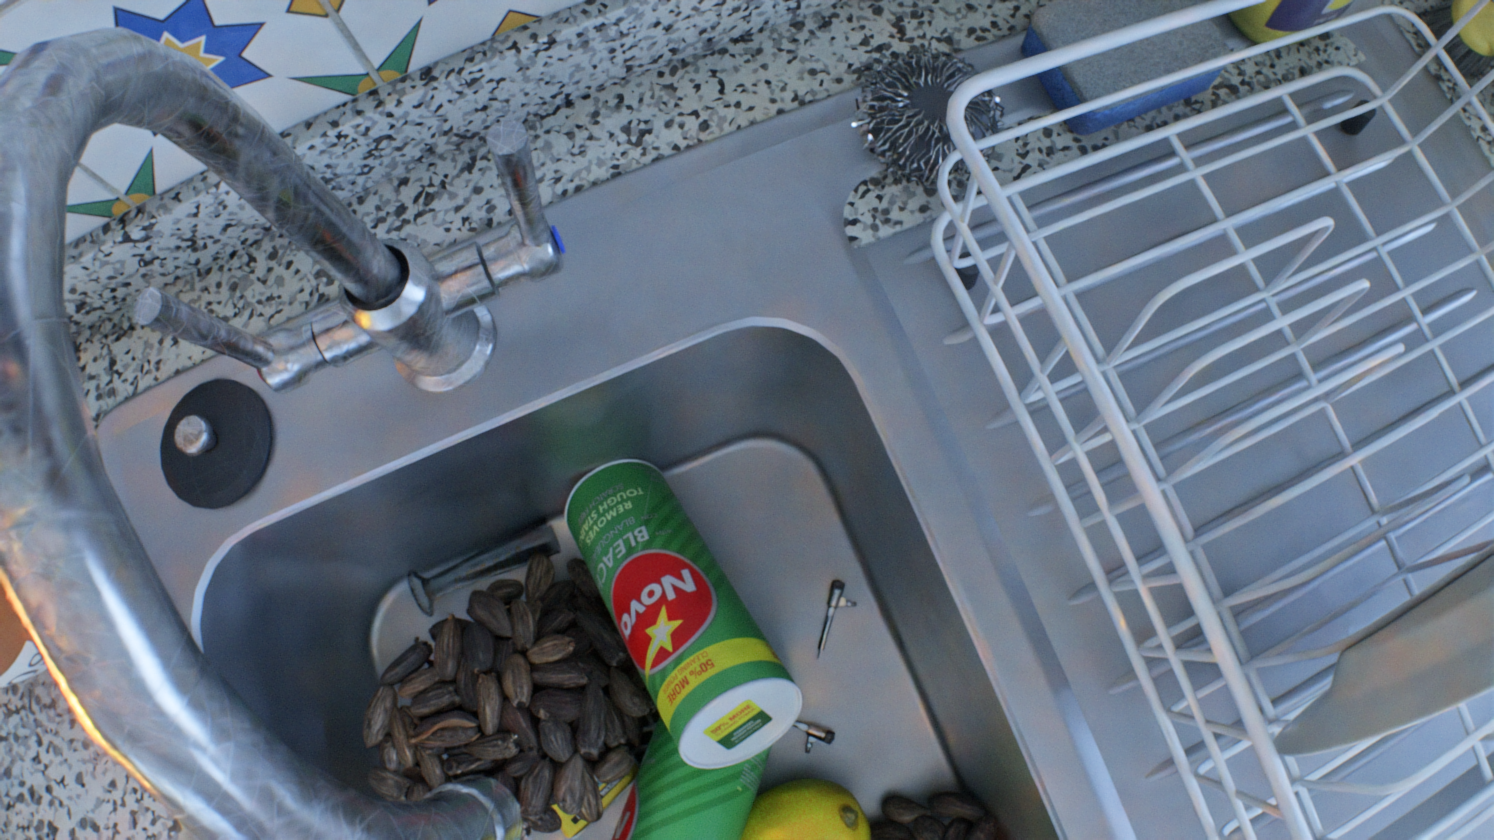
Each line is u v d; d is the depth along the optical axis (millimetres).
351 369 436
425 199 460
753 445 594
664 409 497
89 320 446
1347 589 396
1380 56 462
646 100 469
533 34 418
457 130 452
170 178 400
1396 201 445
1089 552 381
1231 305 407
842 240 442
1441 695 219
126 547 121
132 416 434
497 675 474
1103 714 388
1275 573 375
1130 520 409
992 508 413
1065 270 441
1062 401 425
